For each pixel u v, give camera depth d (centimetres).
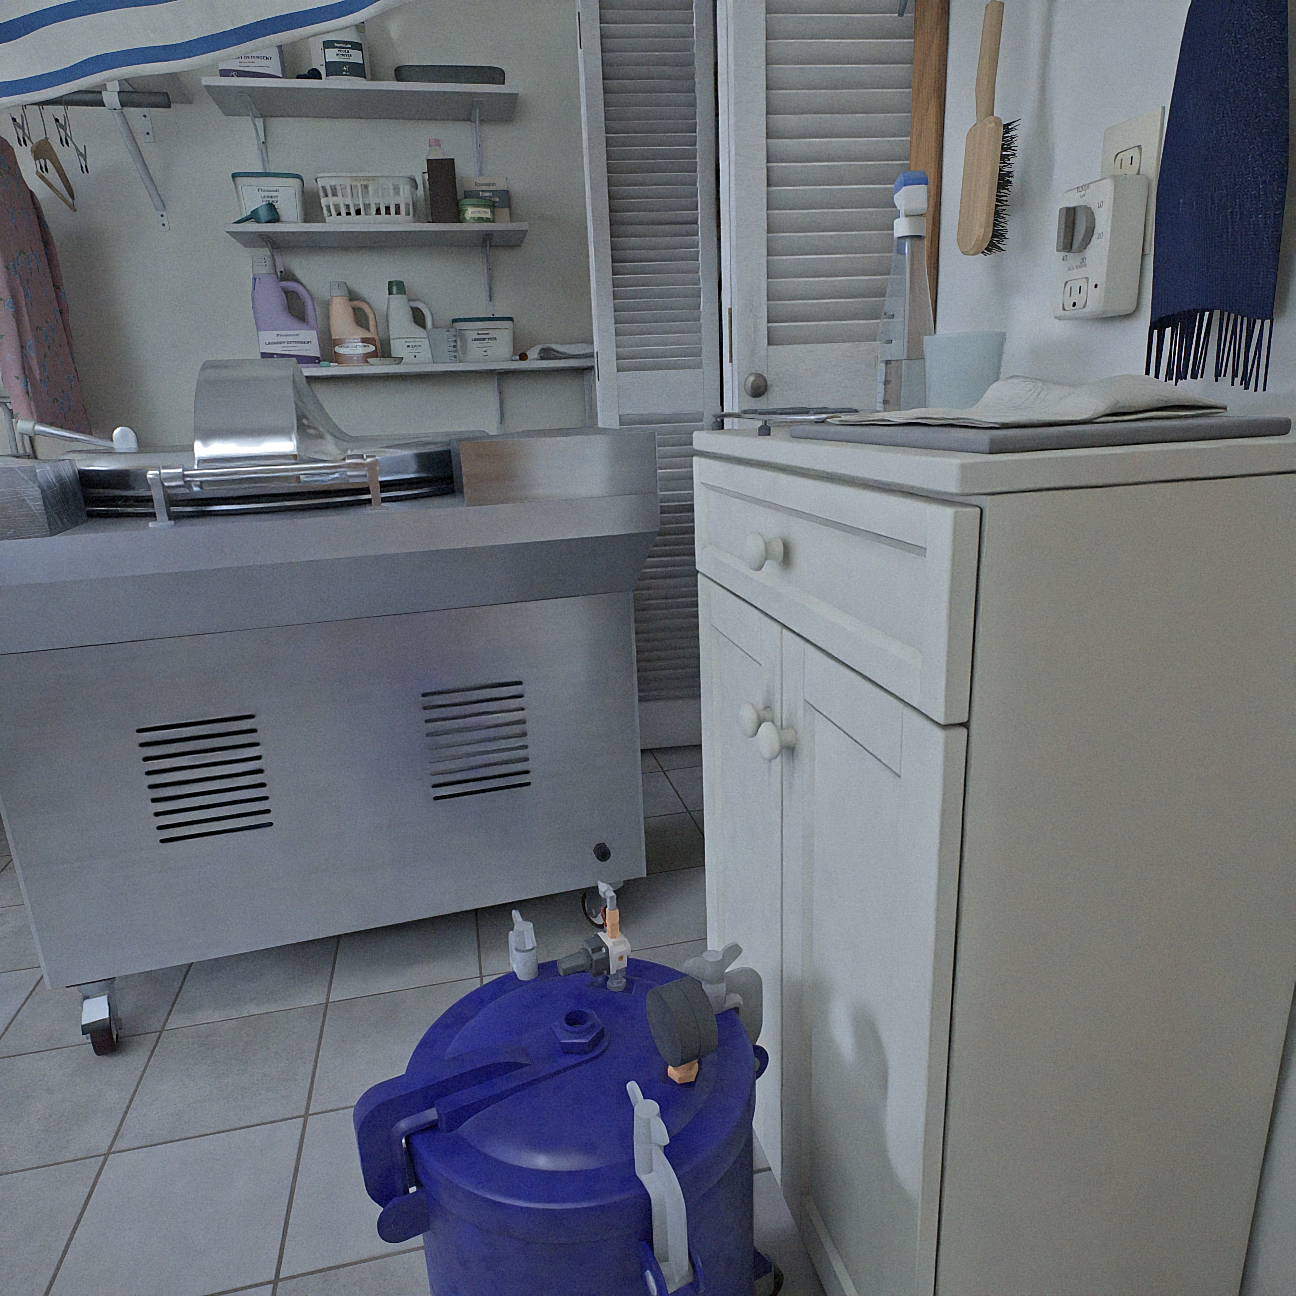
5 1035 144.6
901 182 95.8
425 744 142.7
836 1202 86.9
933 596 56.1
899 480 59.0
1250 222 62.5
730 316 120.4
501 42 243.7
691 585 237.1
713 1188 70.4
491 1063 73.9
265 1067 135.1
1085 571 55.9
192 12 93.9
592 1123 70.6
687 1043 71.5
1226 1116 71.9
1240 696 61.2
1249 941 67.4
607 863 157.5
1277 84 60.2
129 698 128.6
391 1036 140.6
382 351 257.0
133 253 237.6
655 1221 65.2
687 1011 72.2
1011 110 94.9
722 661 106.6
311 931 145.1
